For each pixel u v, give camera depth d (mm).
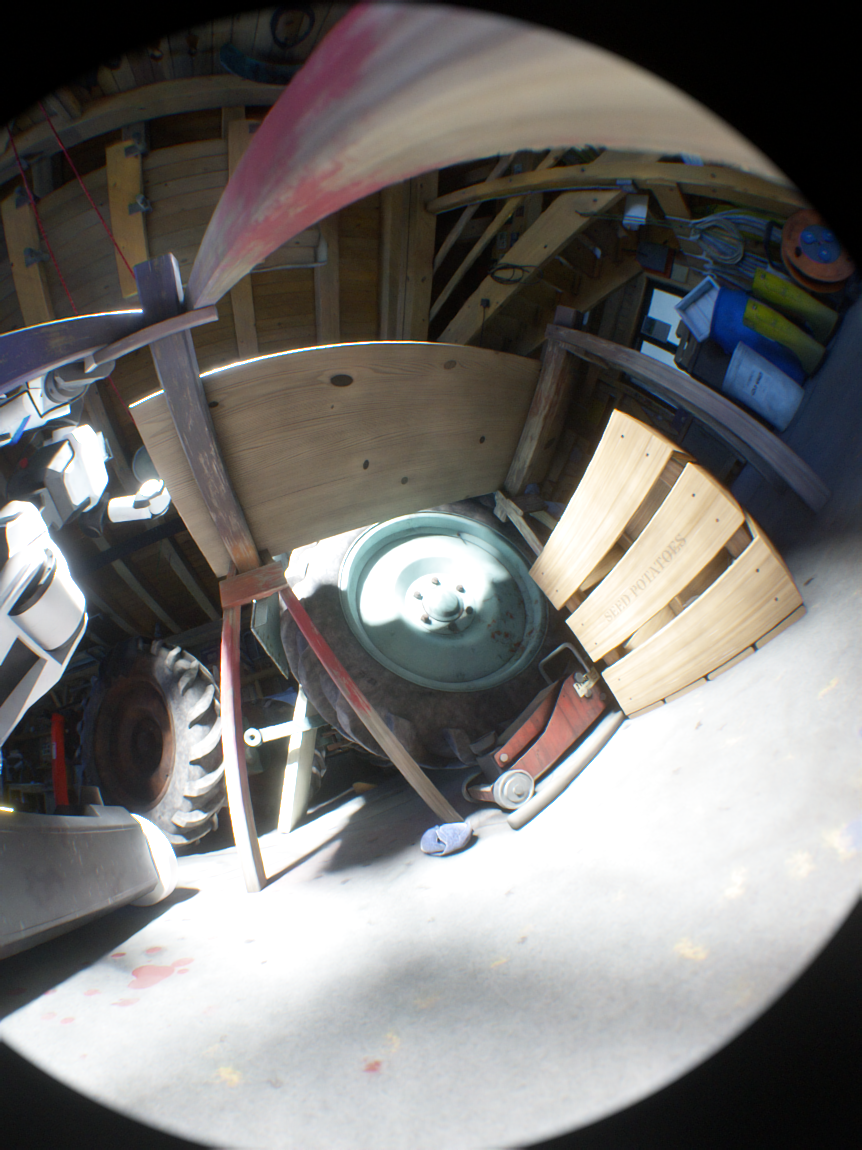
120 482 2471
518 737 409
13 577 186
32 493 343
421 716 640
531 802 257
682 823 59
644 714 268
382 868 295
